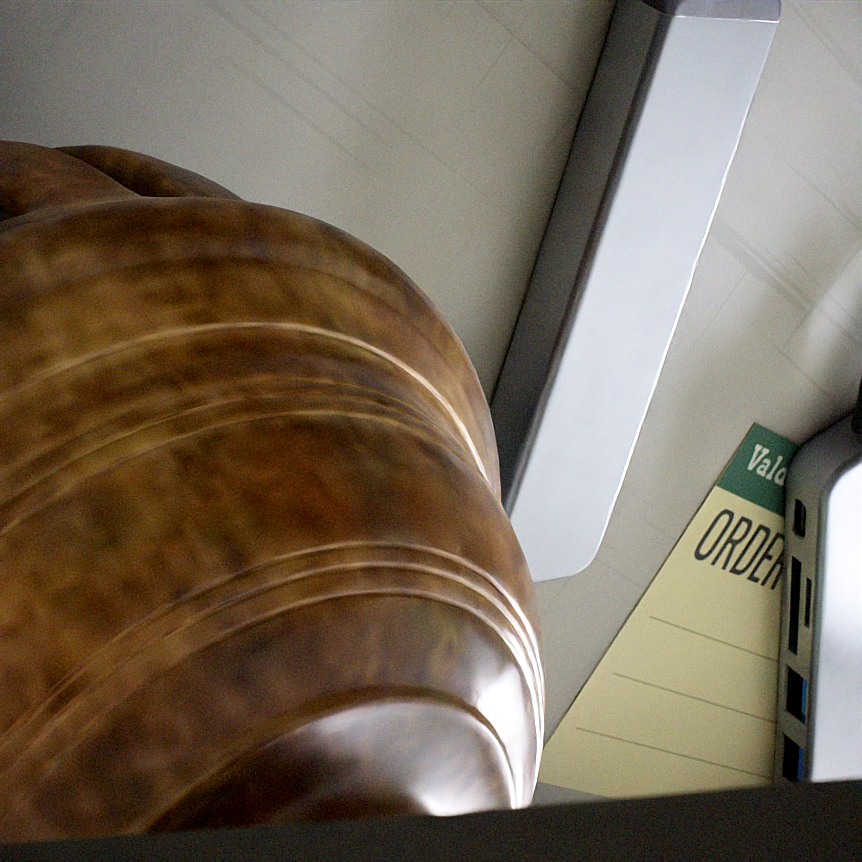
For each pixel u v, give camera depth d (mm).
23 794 182
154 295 200
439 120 303
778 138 352
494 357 335
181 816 188
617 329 333
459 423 231
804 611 417
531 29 305
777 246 366
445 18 294
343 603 195
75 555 185
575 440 341
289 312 209
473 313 327
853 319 391
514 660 215
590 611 386
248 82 278
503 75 306
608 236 321
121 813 185
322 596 194
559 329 327
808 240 371
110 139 269
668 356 362
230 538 190
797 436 399
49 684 182
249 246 209
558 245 325
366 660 196
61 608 184
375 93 293
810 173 362
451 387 232
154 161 225
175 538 188
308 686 192
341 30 284
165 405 194
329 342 212
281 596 191
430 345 230
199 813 189
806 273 375
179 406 195
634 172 318
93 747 183
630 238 324
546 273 328
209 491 191
